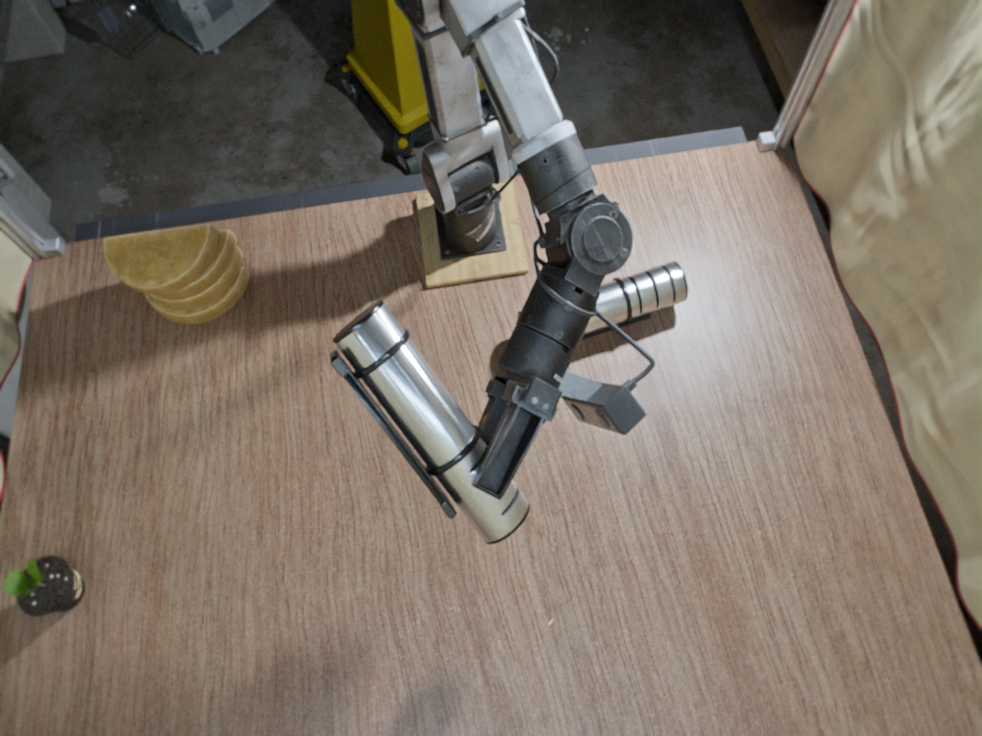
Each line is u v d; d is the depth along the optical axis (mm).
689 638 808
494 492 612
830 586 826
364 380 601
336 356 585
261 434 916
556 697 787
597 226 630
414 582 839
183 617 830
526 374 622
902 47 807
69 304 998
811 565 836
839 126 942
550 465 891
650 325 963
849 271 956
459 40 634
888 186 850
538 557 847
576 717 779
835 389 921
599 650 805
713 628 811
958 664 791
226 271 947
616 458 892
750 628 810
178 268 890
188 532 869
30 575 805
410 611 826
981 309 743
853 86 894
